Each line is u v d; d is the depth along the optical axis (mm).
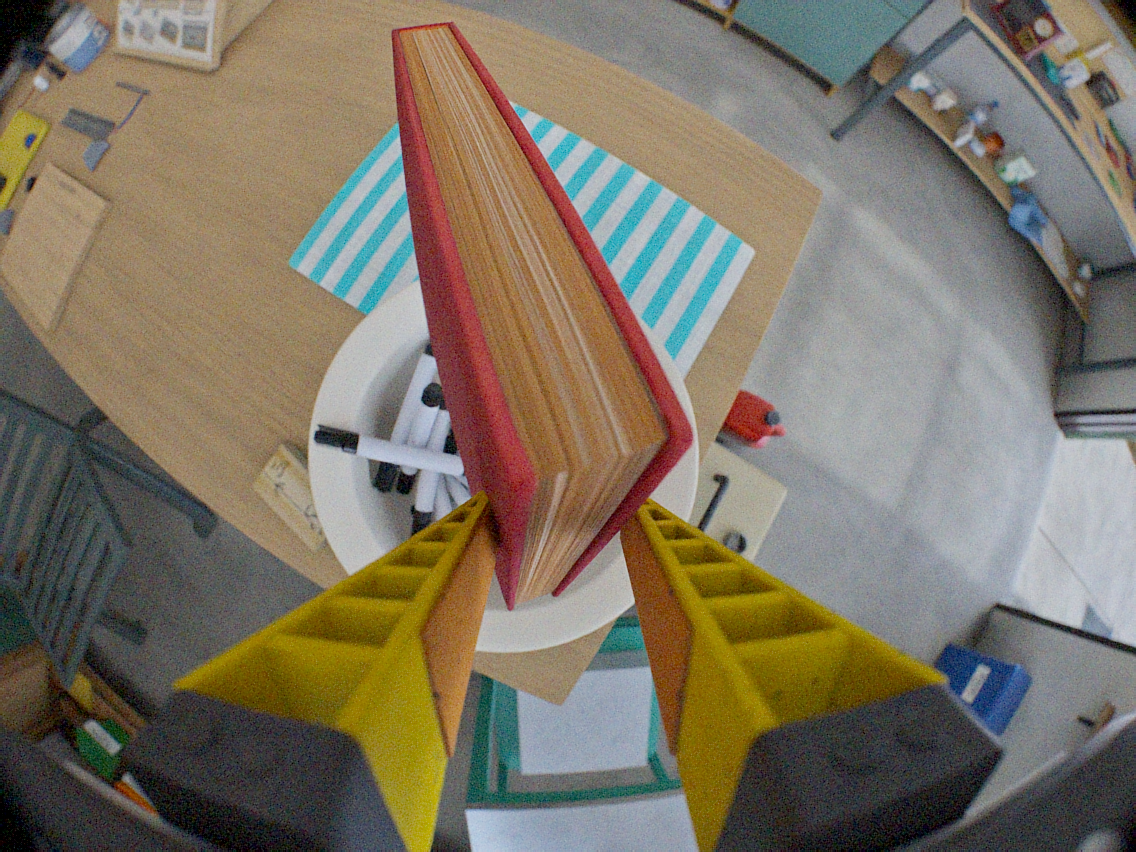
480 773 533
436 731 58
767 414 1104
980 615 1558
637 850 480
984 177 1349
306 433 440
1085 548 1719
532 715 991
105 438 1119
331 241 438
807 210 511
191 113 408
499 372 76
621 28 1355
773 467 1406
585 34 1338
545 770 994
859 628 51
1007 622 1460
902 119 1519
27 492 679
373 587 72
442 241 83
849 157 1466
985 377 1550
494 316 81
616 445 75
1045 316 1639
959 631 1539
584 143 473
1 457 573
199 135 412
